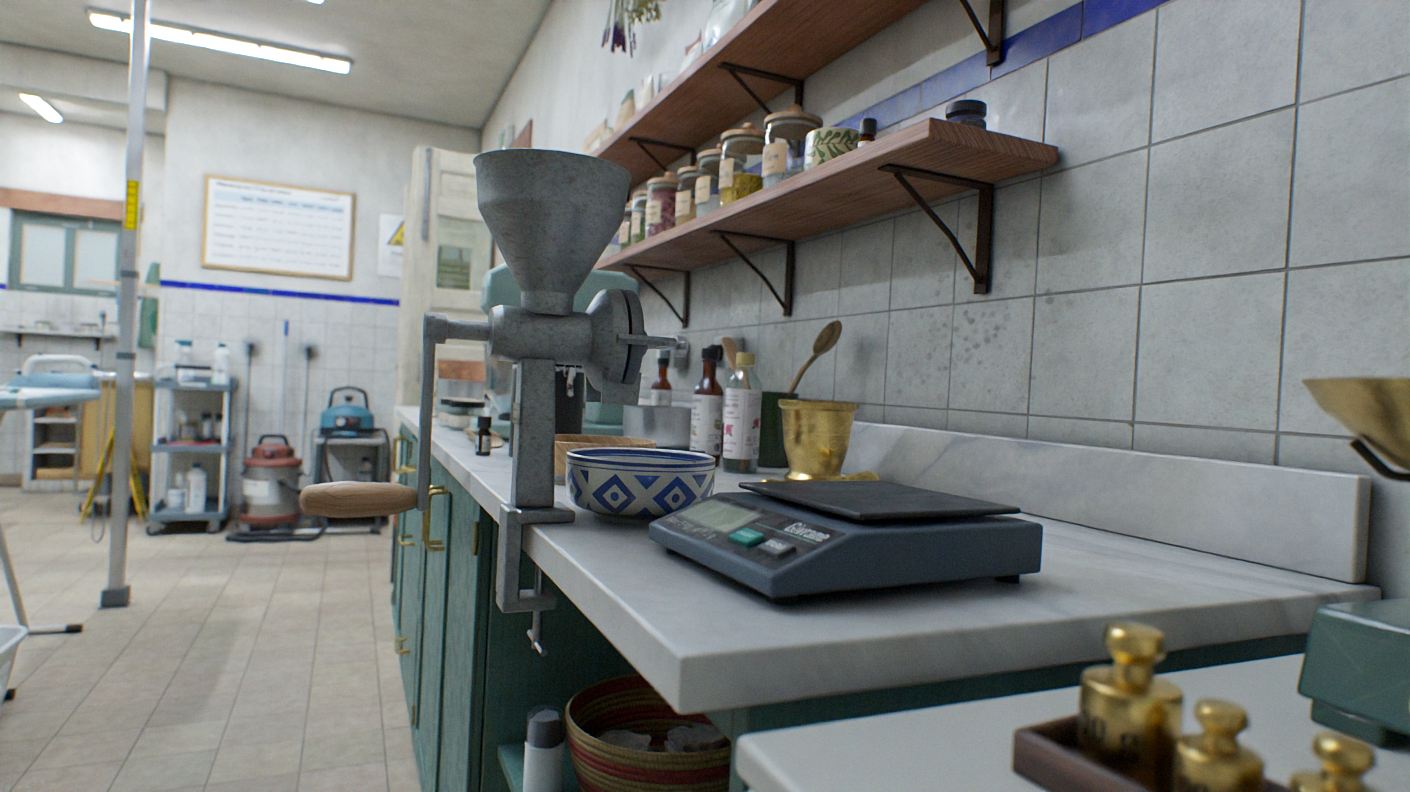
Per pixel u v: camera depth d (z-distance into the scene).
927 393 1.192
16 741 2.097
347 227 5.388
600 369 0.766
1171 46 0.856
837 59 1.460
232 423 5.114
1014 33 1.065
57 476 5.855
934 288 1.188
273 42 4.367
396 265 5.524
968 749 0.382
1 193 5.884
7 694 2.333
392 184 5.502
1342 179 0.701
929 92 1.219
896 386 1.261
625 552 0.641
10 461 5.967
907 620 0.488
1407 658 0.403
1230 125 0.794
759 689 0.422
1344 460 0.691
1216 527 0.766
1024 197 1.035
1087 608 0.540
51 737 2.128
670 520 0.645
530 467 0.756
